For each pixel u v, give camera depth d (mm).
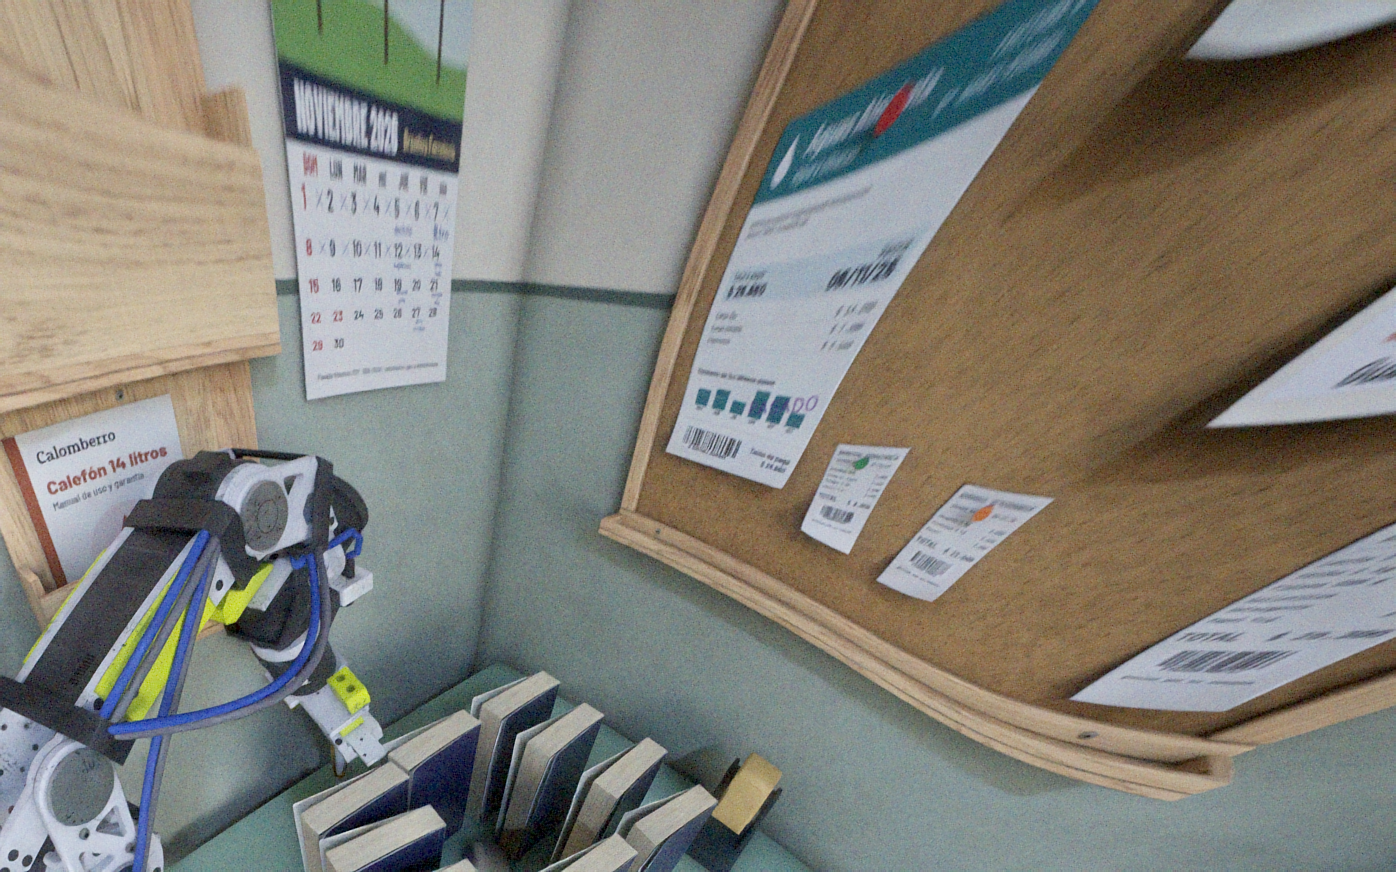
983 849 506
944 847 538
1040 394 350
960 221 344
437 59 369
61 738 247
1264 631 352
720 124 390
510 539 798
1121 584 365
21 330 266
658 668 744
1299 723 362
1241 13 295
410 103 369
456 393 585
